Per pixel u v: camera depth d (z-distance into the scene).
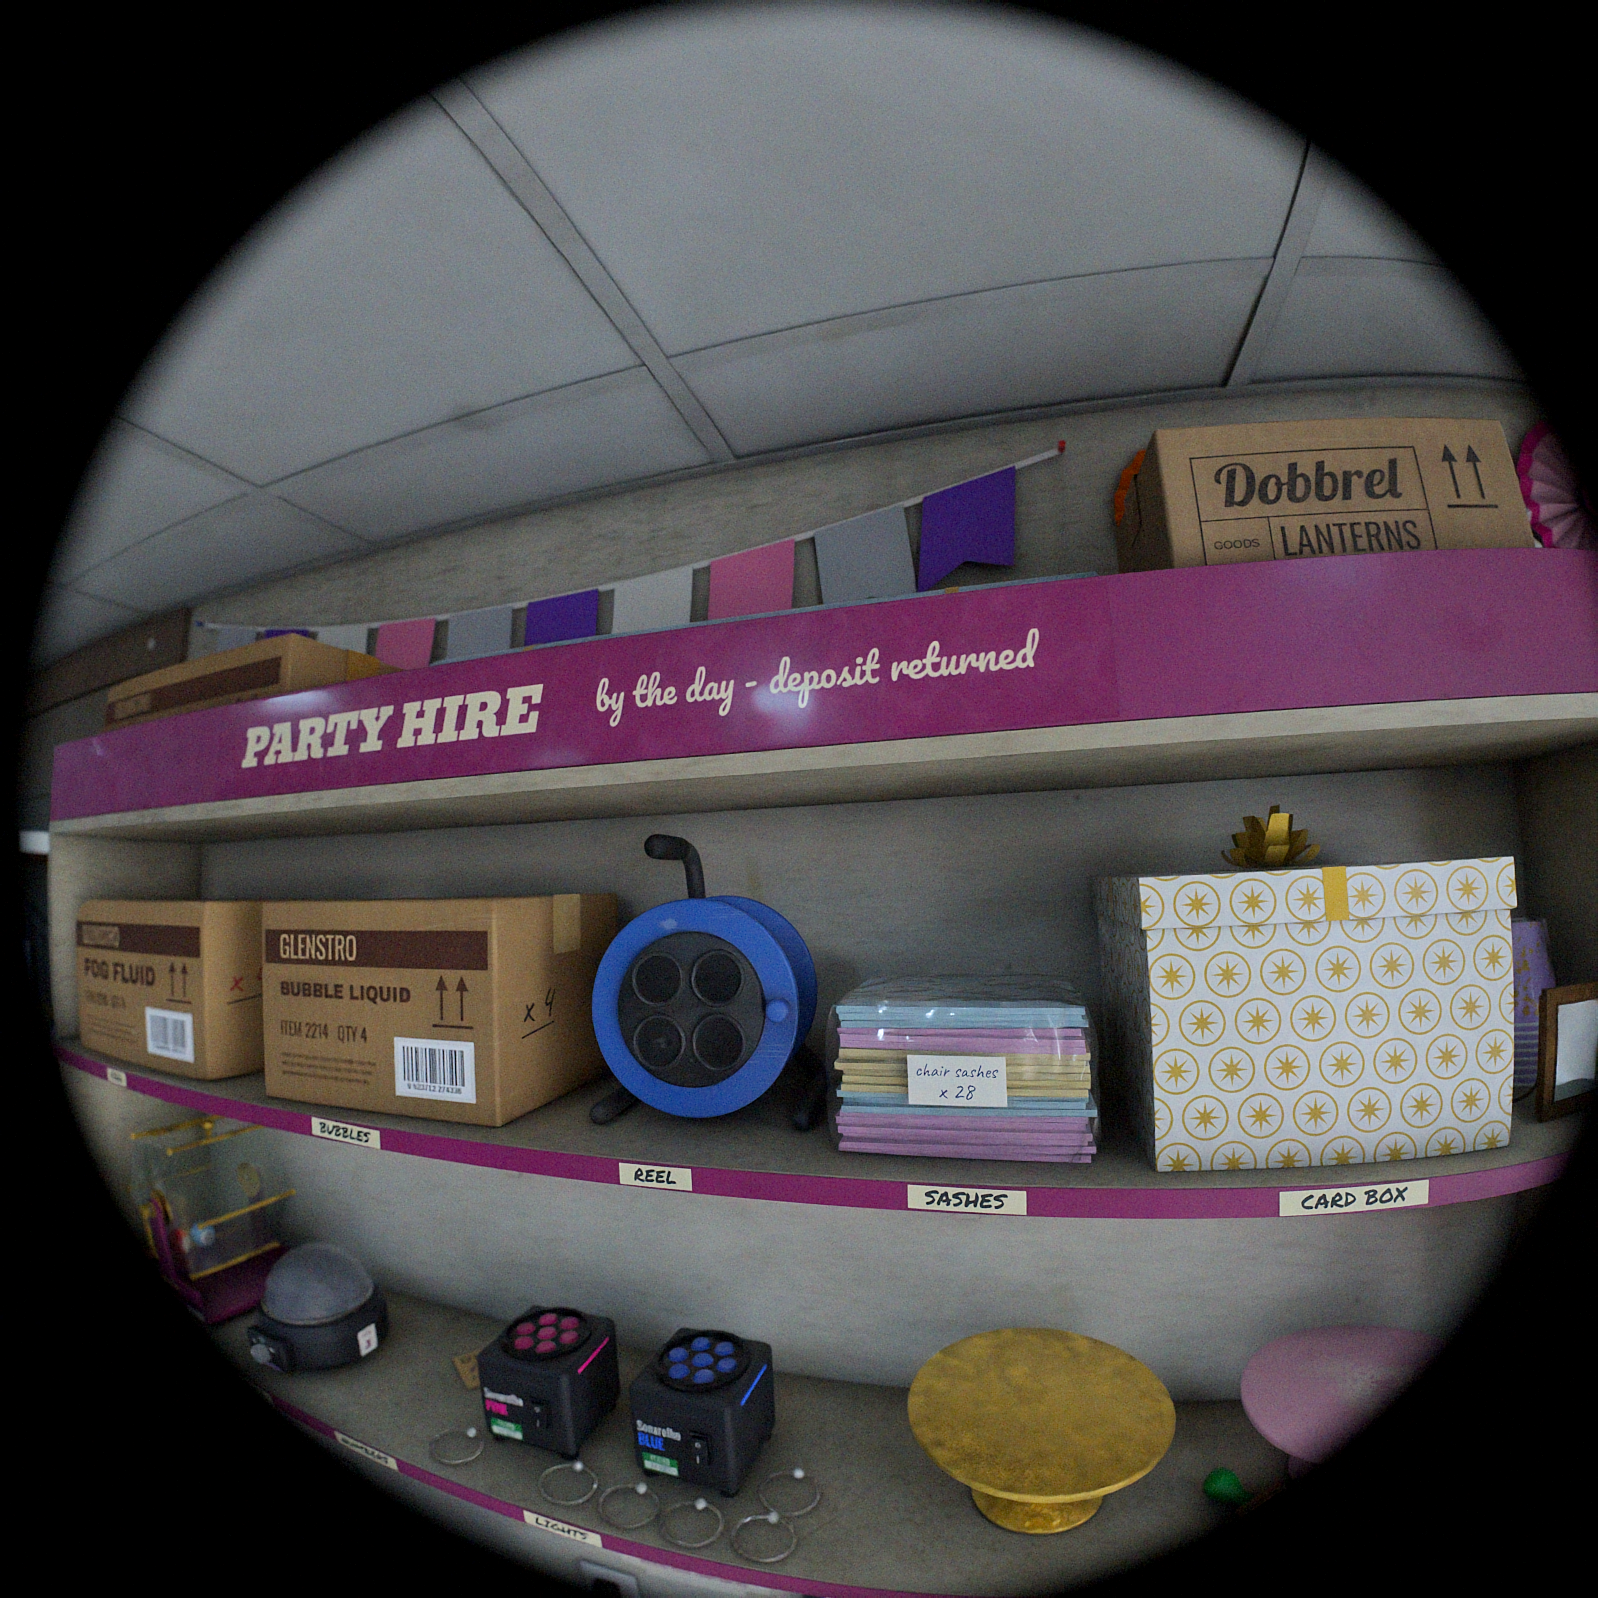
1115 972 0.595
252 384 0.637
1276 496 0.506
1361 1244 0.616
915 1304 0.717
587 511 0.939
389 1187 0.894
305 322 0.570
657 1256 0.792
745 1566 0.471
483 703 0.618
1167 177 0.475
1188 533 0.519
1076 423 0.788
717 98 0.416
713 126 0.439
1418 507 0.483
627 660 0.585
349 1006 0.634
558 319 0.618
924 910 0.754
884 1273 0.729
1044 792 0.735
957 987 0.612
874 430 0.827
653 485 0.913
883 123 0.442
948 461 0.821
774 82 0.406
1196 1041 0.460
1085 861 0.719
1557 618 0.415
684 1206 0.790
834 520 0.850
